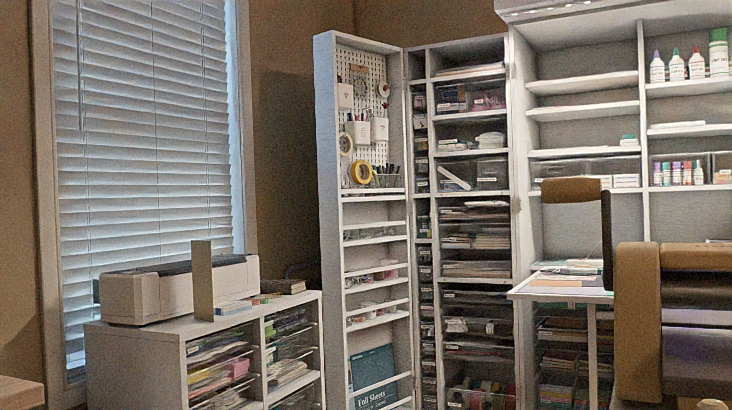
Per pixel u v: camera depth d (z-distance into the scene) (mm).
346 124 2504
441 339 2673
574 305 2580
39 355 1637
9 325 1562
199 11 2333
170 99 2179
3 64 1566
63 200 1764
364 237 2531
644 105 2400
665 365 448
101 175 1893
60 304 1690
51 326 1657
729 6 2258
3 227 1556
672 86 2366
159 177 2118
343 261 2370
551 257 2915
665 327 567
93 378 1722
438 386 2653
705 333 545
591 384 1869
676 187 2355
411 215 2688
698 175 2349
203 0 2353
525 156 2609
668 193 2682
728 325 566
